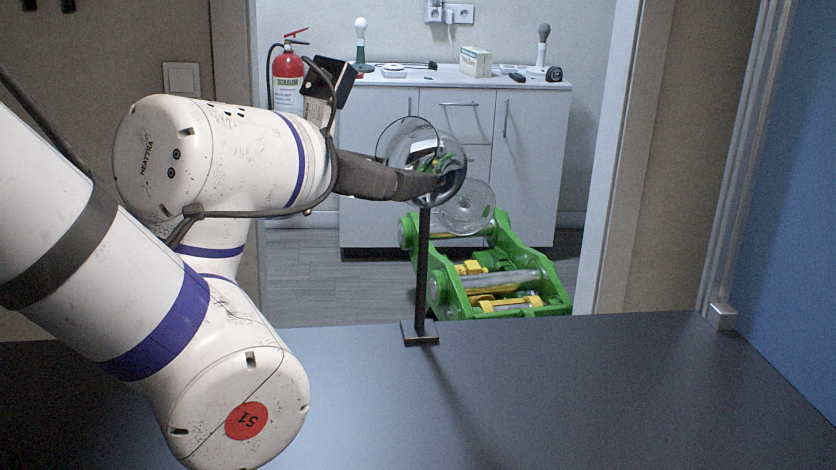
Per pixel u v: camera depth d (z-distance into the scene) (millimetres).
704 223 2052
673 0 1784
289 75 3342
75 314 441
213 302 508
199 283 505
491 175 3373
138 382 489
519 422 1096
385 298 3186
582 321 1371
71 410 1074
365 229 3412
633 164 1941
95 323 449
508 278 2712
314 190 679
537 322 1360
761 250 1288
